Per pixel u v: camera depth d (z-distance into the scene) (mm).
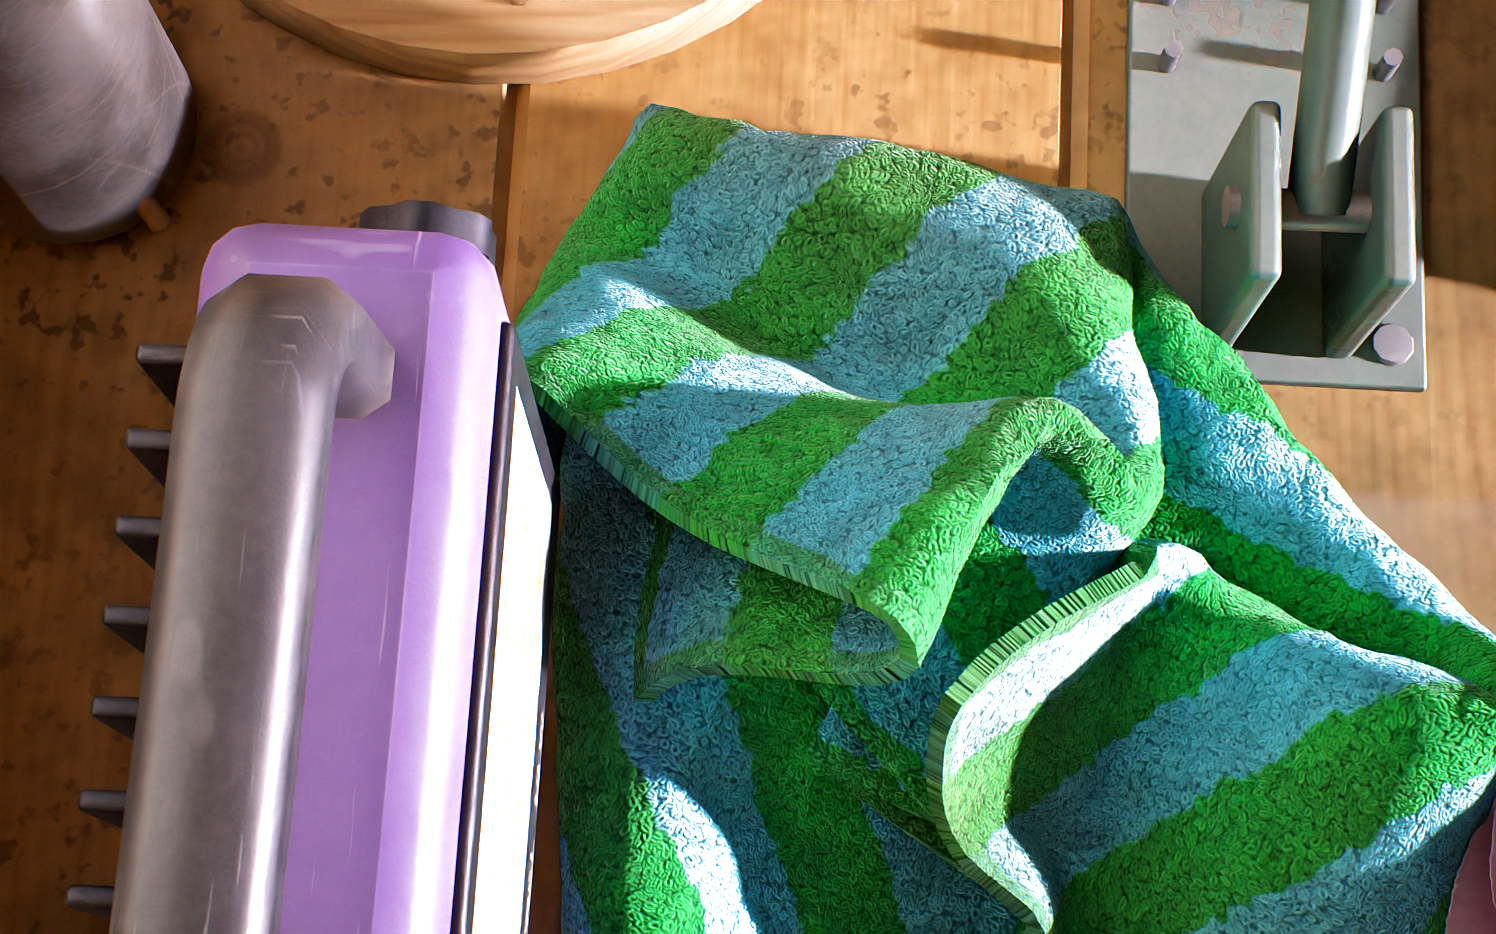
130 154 452
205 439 253
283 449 253
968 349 434
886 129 489
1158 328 443
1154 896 432
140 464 469
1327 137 435
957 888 443
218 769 244
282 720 247
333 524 299
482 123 489
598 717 425
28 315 477
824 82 491
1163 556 431
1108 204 448
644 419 406
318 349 260
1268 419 443
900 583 371
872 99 490
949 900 443
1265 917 420
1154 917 432
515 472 326
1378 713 412
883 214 438
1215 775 428
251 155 487
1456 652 431
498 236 484
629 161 460
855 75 492
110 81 428
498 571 313
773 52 493
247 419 254
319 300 265
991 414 393
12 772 453
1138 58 490
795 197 441
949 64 493
